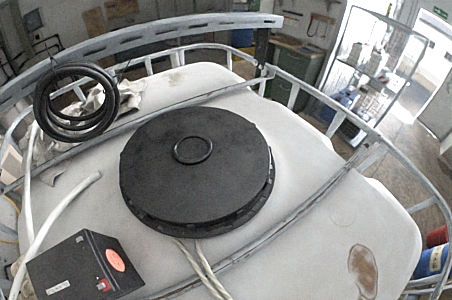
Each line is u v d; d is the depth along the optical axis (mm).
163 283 199
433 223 1029
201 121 340
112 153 356
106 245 188
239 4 3344
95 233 184
